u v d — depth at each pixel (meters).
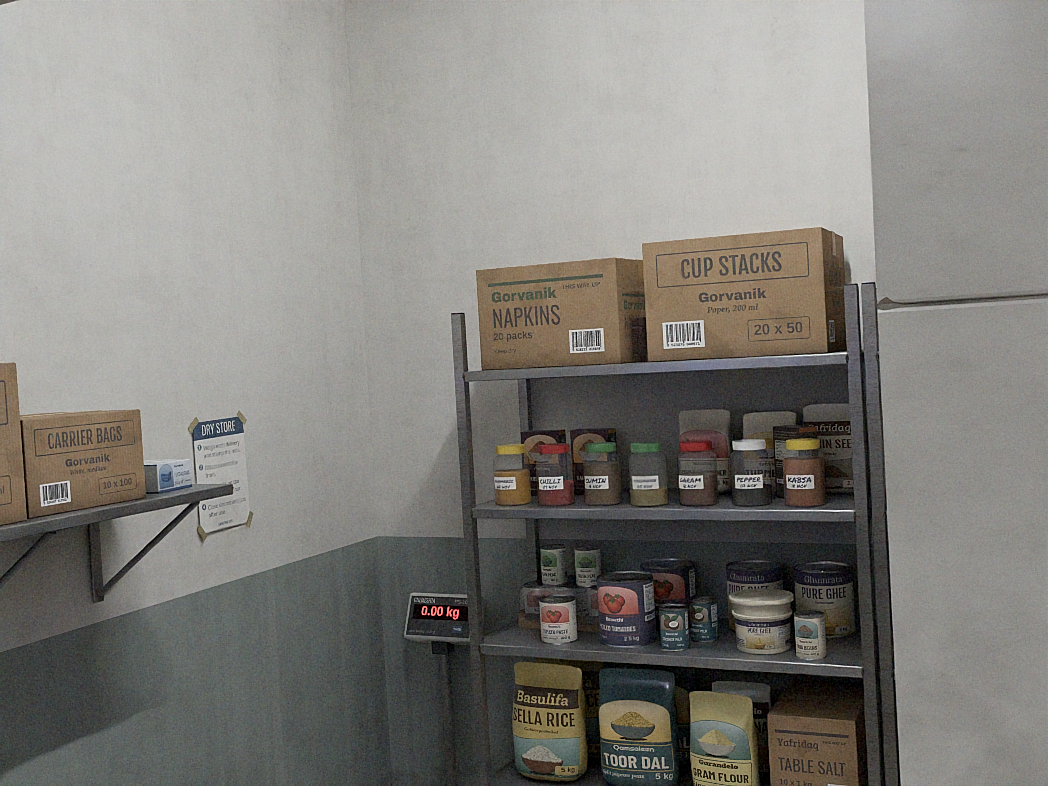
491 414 3.800
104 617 2.888
